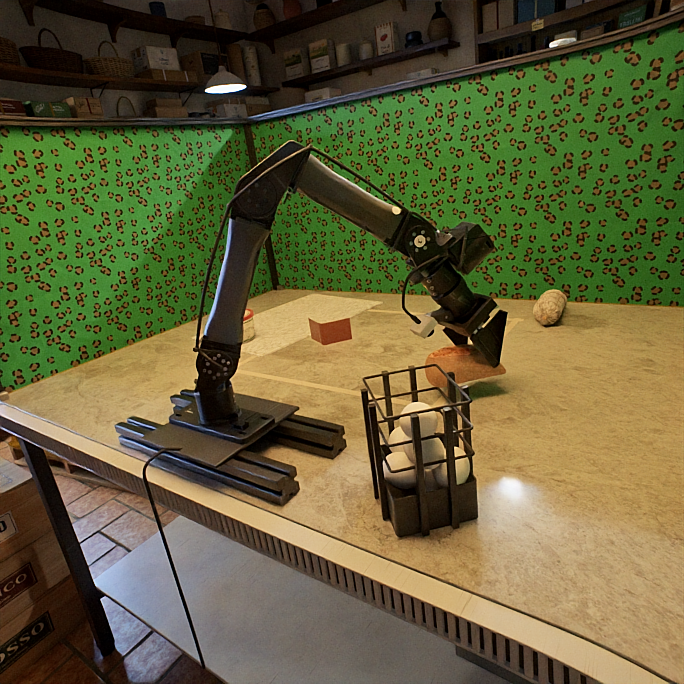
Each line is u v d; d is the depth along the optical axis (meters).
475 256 0.784
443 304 0.816
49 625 1.477
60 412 1.050
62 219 1.262
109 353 1.398
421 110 1.376
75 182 1.280
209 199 1.637
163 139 1.479
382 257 1.611
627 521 0.558
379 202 0.735
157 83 3.870
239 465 0.696
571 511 0.585
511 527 0.573
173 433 0.799
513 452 0.712
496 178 1.324
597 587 0.482
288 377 1.076
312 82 4.625
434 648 1.082
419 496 0.557
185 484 0.744
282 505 0.660
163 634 1.203
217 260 1.686
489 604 0.482
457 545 0.557
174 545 1.501
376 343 1.210
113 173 1.362
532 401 0.845
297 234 1.782
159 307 1.518
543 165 1.248
